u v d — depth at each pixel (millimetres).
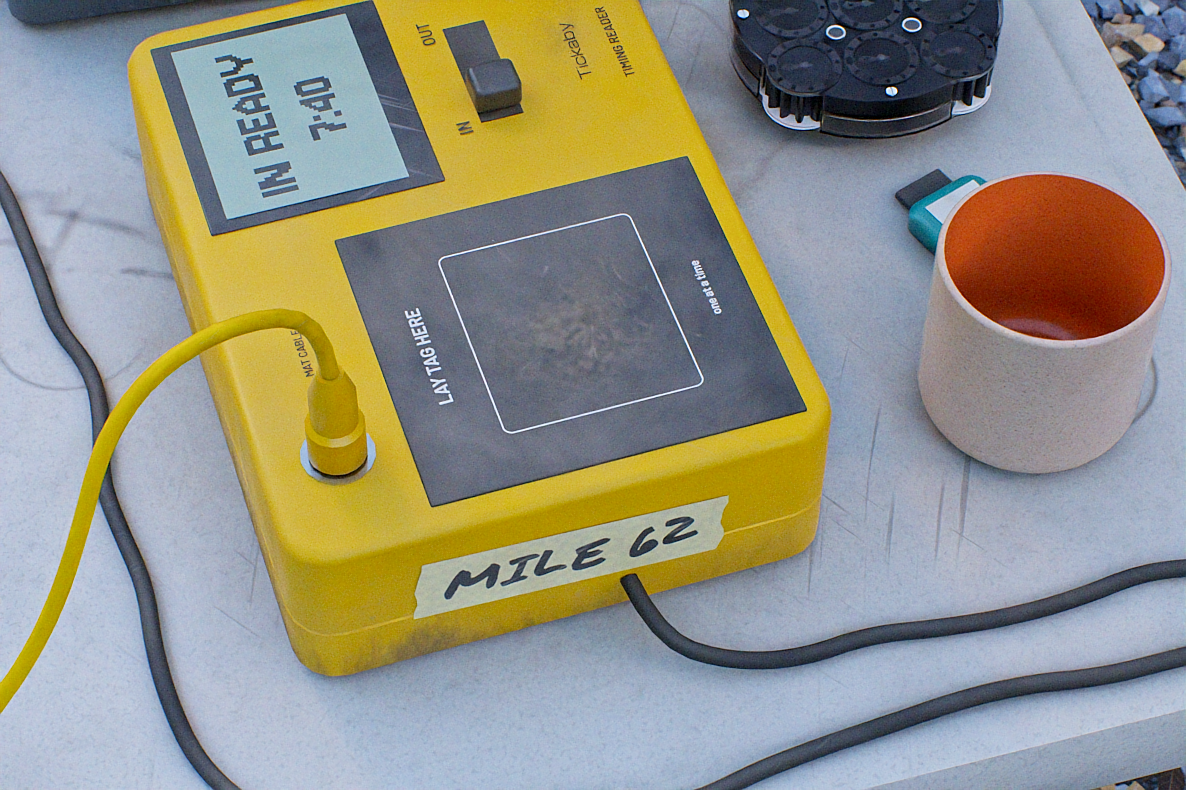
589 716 982
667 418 962
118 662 996
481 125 1043
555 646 999
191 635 1003
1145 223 1009
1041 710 982
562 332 984
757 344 980
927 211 1101
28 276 1101
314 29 1071
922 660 994
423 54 1065
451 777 968
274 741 977
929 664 993
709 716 981
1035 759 979
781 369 974
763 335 983
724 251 1005
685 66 1164
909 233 1110
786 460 965
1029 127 1143
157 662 989
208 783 963
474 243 1008
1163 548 1021
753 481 969
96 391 1059
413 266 1002
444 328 985
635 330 984
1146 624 1002
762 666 985
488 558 955
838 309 1088
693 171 1028
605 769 969
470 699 986
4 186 1120
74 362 1071
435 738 977
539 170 1030
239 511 1034
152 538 1027
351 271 1001
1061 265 1057
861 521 1029
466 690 988
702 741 975
